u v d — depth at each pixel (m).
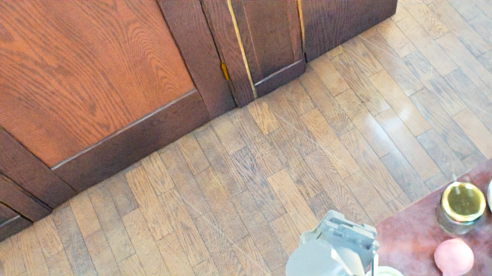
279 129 2.079
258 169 2.021
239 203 1.975
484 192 1.212
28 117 1.640
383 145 1.985
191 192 2.023
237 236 1.923
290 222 1.915
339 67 2.155
